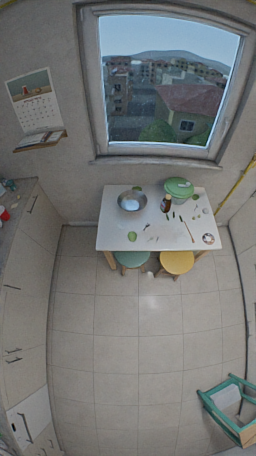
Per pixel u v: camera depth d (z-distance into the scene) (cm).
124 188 132.1
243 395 76.8
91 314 147.7
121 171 122.2
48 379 105.1
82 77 59.5
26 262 112.5
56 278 165.4
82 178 128.0
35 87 55.5
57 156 105.2
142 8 19.8
